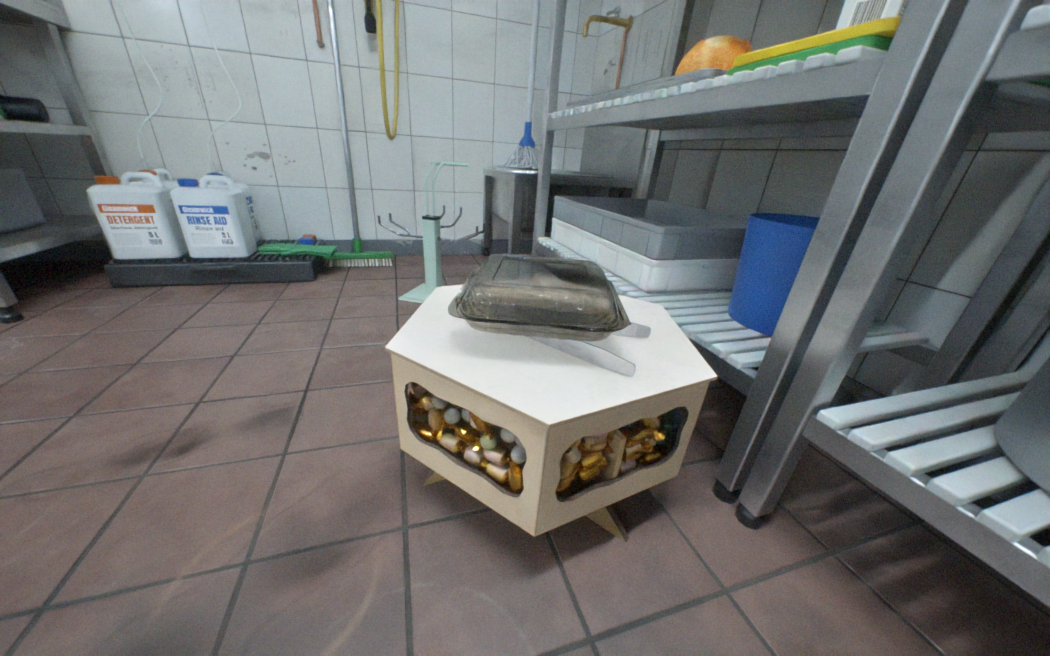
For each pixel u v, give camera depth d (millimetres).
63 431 687
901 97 371
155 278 1349
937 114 348
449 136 1785
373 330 1142
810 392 477
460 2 1578
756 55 542
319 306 1286
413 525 559
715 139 1131
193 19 1370
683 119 1007
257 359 952
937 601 502
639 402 425
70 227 1289
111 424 711
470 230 2012
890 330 736
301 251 1497
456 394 440
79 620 425
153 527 530
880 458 416
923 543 582
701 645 440
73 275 1412
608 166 1767
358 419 766
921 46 355
